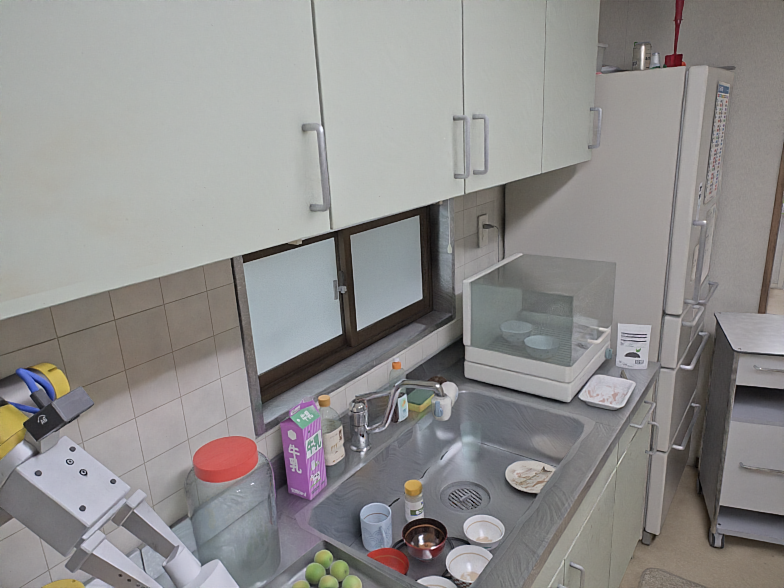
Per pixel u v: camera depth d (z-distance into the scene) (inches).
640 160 76.43
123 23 24.40
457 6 45.30
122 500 23.56
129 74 24.88
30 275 22.76
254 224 31.57
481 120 50.98
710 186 84.12
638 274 80.56
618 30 98.64
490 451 73.34
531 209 87.27
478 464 70.89
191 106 27.49
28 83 21.83
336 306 67.48
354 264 67.42
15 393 26.23
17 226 22.16
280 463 55.90
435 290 81.60
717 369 92.23
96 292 24.97
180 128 27.18
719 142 85.14
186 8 26.64
